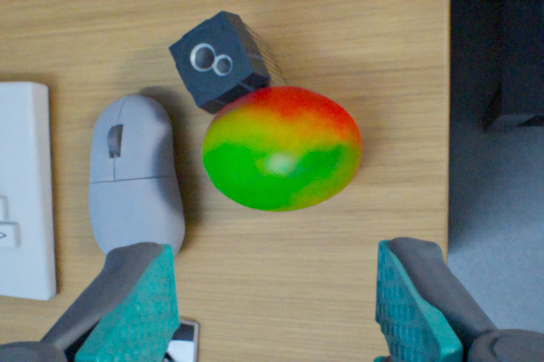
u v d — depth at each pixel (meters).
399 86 0.303
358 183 0.316
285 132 0.245
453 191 1.019
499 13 0.961
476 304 0.091
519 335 0.077
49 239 0.368
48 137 0.363
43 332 0.390
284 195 0.251
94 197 0.324
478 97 0.987
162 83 0.341
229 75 0.265
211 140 0.250
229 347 0.351
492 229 1.008
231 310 0.347
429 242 0.116
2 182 0.362
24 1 0.362
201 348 0.356
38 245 0.364
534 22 0.569
